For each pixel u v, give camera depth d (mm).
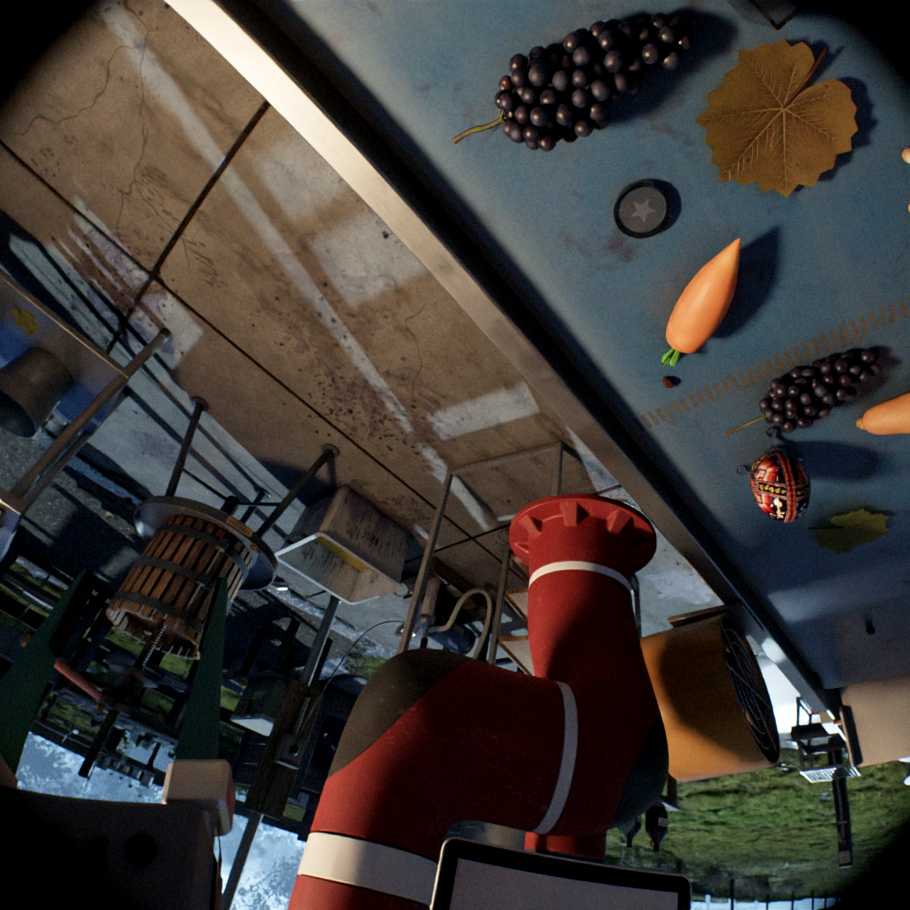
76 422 1462
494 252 454
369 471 2195
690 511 670
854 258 391
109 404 1759
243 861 2023
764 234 396
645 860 10402
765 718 685
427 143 397
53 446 1389
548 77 308
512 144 386
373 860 332
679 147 364
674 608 2548
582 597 601
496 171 403
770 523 641
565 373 517
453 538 2450
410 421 1930
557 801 393
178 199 1432
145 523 1884
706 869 11023
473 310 464
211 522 1766
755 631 760
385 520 2381
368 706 424
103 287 1721
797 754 3916
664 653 697
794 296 427
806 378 454
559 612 599
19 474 2888
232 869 1992
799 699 3128
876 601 722
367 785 370
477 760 395
